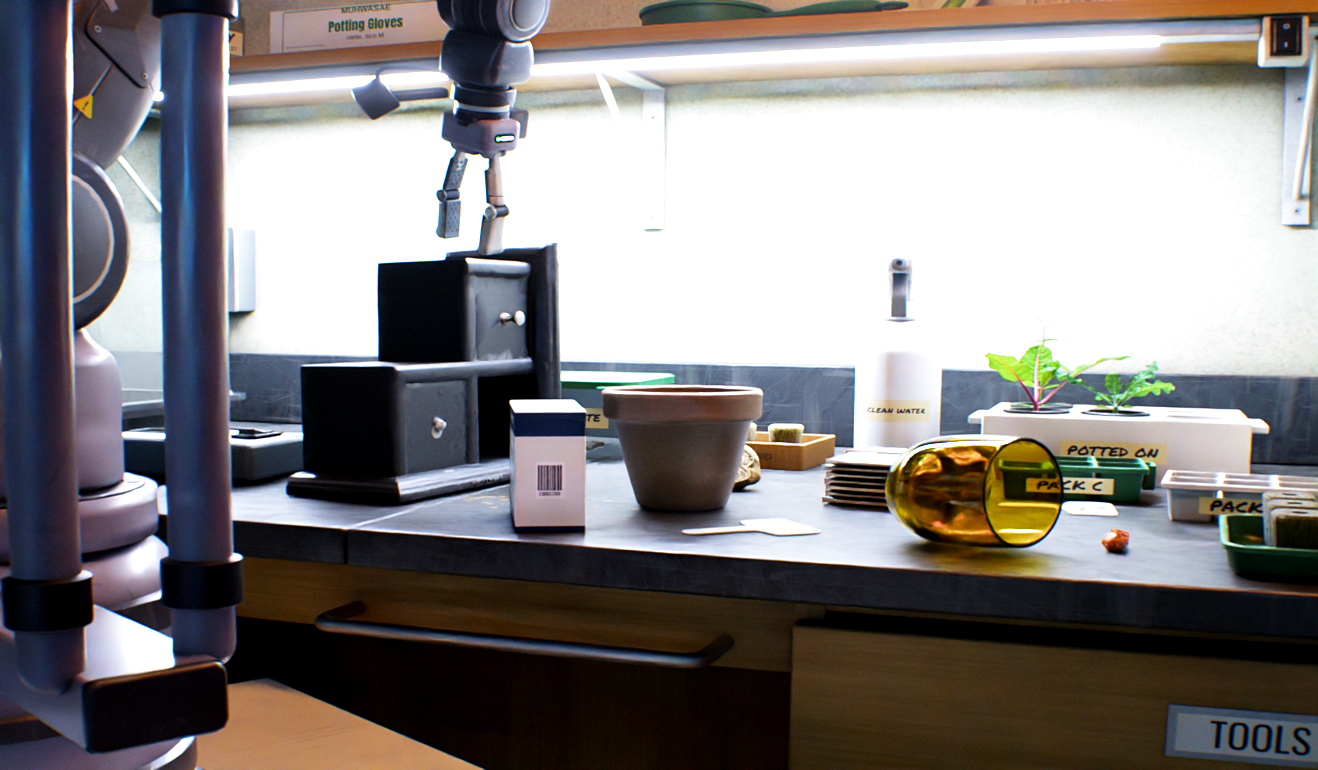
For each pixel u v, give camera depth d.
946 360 1.391
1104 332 1.336
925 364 1.175
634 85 1.432
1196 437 1.091
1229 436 1.082
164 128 0.366
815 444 1.233
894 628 0.810
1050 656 0.770
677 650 0.891
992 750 0.786
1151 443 1.102
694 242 1.469
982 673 0.784
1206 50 1.202
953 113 1.366
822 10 1.267
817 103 1.411
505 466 1.104
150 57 0.585
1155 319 1.319
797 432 1.245
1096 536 0.862
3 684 0.396
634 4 1.467
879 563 0.768
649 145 1.467
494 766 1.539
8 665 0.390
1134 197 1.315
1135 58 1.252
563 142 1.509
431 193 1.569
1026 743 0.779
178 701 0.361
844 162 1.407
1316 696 0.724
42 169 0.336
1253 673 0.734
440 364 1.042
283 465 1.110
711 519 0.925
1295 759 0.728
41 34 0.333
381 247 1.597
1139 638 1.251
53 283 0.341
